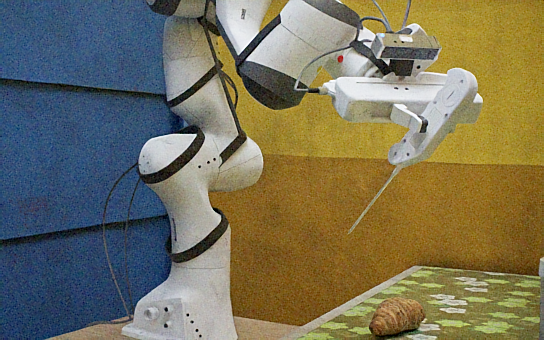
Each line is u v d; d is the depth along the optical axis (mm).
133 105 1993
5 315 1625
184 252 1498
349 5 1982
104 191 1896
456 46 1869
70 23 1753
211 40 1549
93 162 1855
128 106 1974
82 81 1796
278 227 2077
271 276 2088
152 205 2083
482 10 1841
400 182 1933
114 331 1598
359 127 1976
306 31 1143
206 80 1523
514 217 1818
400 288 1598
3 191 1597
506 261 1827
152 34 2043
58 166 1745
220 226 1514
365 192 1972
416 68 1158
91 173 1850
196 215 1496
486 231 1846
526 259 1808
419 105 1071
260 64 1169
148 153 1472
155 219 2115
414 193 1918
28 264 1682
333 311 1395
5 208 1604
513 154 1817
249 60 1194
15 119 1622
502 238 1830
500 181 1830
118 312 1977
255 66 1174
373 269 1966
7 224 1610
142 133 2032
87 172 1836
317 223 2029
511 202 1820
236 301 2135
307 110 2036
